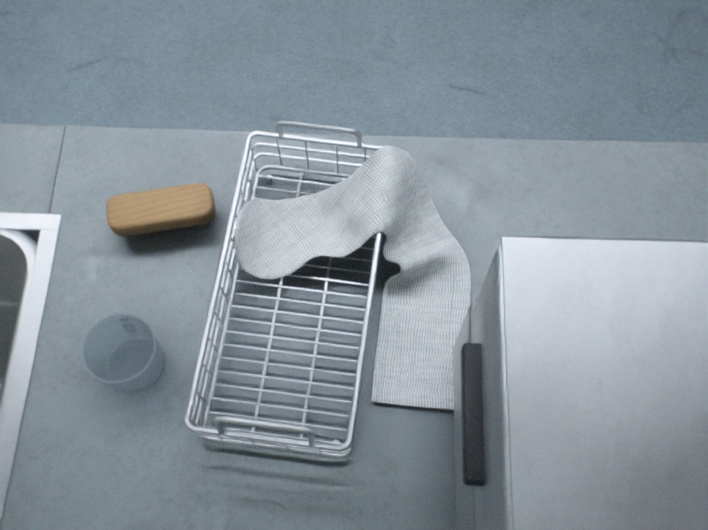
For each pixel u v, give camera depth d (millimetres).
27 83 1883
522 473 433
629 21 1952
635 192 778
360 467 682
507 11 1964
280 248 740
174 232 762
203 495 673
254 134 723
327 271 737
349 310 733
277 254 738
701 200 775
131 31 1938
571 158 792
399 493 674
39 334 724
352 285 742
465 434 509
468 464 502
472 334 576
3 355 914
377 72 1899
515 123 1849
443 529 664
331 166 788
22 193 776
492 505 467
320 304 723
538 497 429
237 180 708
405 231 737
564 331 463
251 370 712
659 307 468
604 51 1921
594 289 472
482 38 1935
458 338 665
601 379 452
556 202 774
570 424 443
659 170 787
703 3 1971
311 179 783
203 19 1952
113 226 727
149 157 791
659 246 482
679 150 795
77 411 699
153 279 744
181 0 1972
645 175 785
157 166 787
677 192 778
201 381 659
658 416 445
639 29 1944
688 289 472
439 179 783
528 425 443
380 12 1962
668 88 1883
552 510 427
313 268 748
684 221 767
